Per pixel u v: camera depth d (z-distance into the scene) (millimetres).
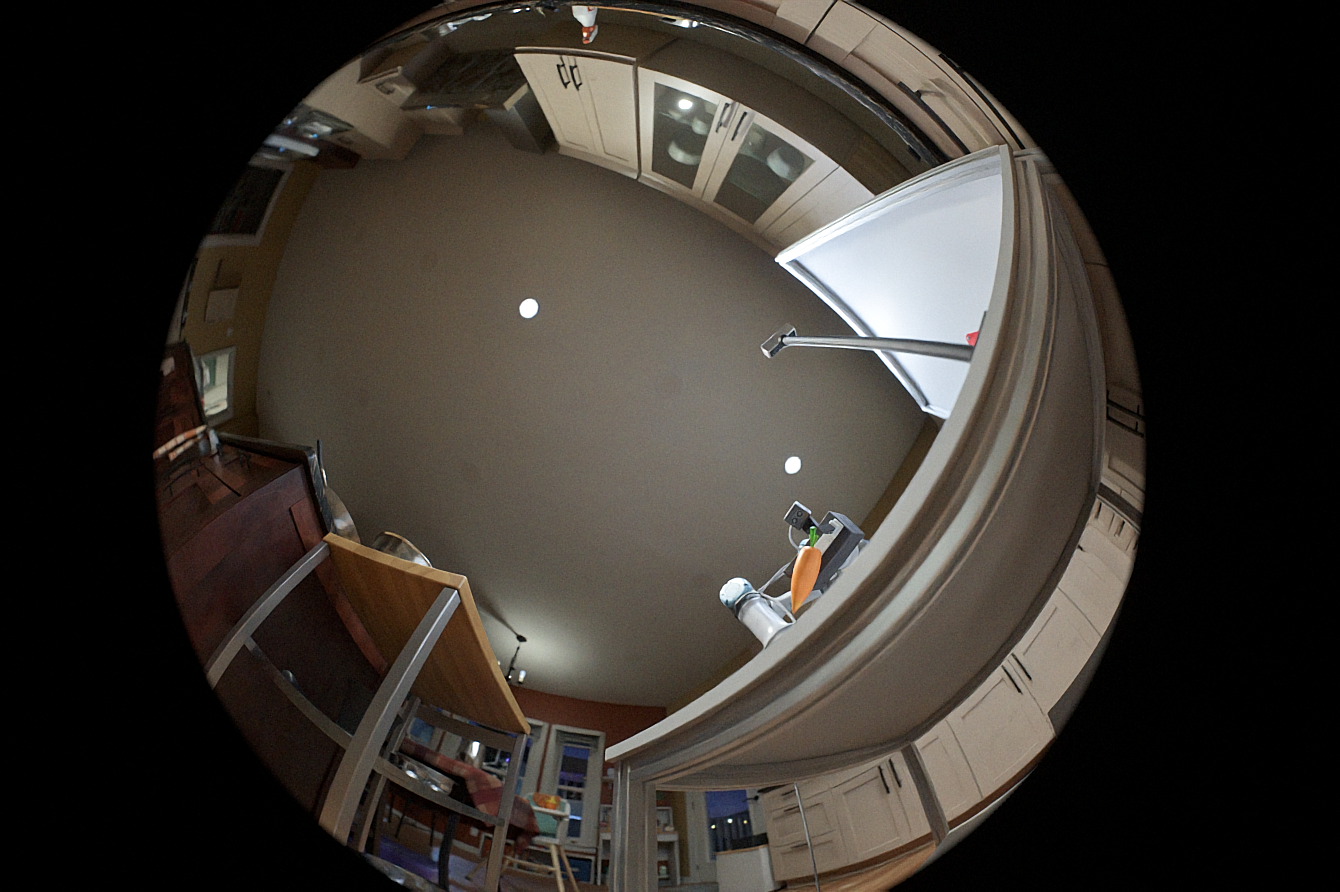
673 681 3162
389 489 2358
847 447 2252
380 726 140
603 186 1645
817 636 188
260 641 141
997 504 115
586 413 2166
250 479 242
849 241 581
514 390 2106
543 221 1721
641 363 2063
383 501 2402
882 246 500
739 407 2157
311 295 1659
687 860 1082
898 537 163
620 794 220
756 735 179
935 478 152
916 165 477
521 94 643
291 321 1704
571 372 2076
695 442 2235
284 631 217
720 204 1326
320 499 381
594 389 2115
